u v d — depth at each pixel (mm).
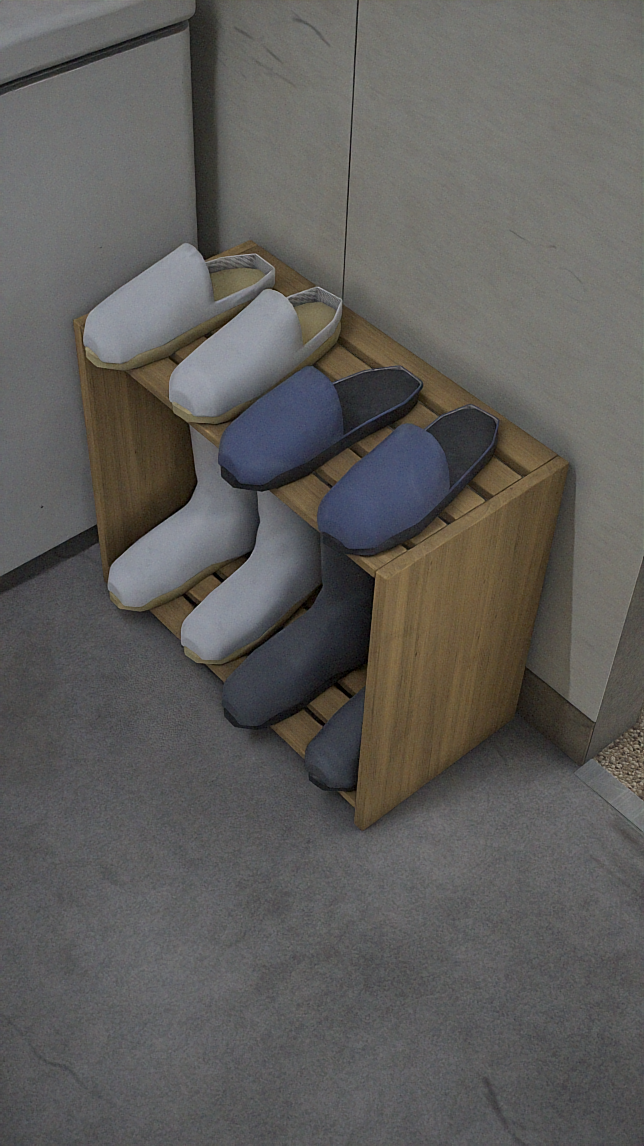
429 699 1785
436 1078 1656
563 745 1979
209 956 1754
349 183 1754
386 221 1734
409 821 1901
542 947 1778
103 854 1850
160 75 1776
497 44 1457
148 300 1739
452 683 1805
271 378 1701
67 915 1787
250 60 1790
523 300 1611
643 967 1764
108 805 1903
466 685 1840
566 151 1454
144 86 1769
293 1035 1687
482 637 1785
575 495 1705
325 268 1880
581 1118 1629
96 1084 1638
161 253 1958
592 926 1801
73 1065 1653
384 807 1890
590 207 1465
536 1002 1727
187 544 2074
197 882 1826
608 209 1447
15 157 1698
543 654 1918
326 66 1682
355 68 1644
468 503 1610
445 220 1649
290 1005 1713
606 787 1948
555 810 1921
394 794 1888
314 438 1609
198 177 2014
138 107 1782
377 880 1837
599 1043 1693
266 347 1684
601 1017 1716
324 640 1942
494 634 1806
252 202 1939
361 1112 1626
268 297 1706
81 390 1906
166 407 2021
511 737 2004
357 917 1799
